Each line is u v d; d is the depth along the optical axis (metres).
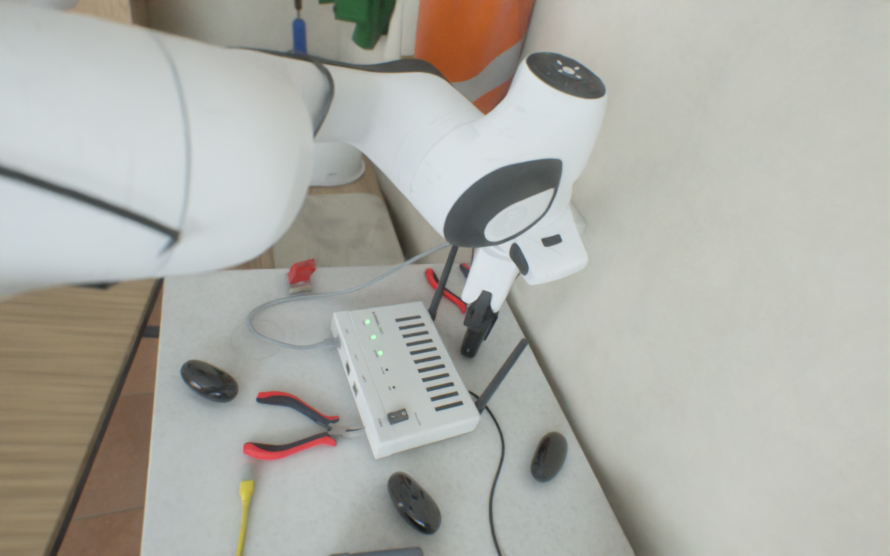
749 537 0.489
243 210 0.227
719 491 0.517
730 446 0.505
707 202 0.523
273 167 0.232
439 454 0.624
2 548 0.518
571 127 0.407
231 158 0.215
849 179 0.404
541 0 0.784
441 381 0.656
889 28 0.379
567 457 0.663
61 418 0.619
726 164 0.502
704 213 0.527
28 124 0.165
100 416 0.632
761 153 0.469
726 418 0.508
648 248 0.598
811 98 0.429
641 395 0.613
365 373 0.638
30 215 0.172
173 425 0.573
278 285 0.758
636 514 0.624
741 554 0.497
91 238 0.189
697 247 0.535
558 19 0.746
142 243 0.204
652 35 0.584
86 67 0.180
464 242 0.417
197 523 0.509
